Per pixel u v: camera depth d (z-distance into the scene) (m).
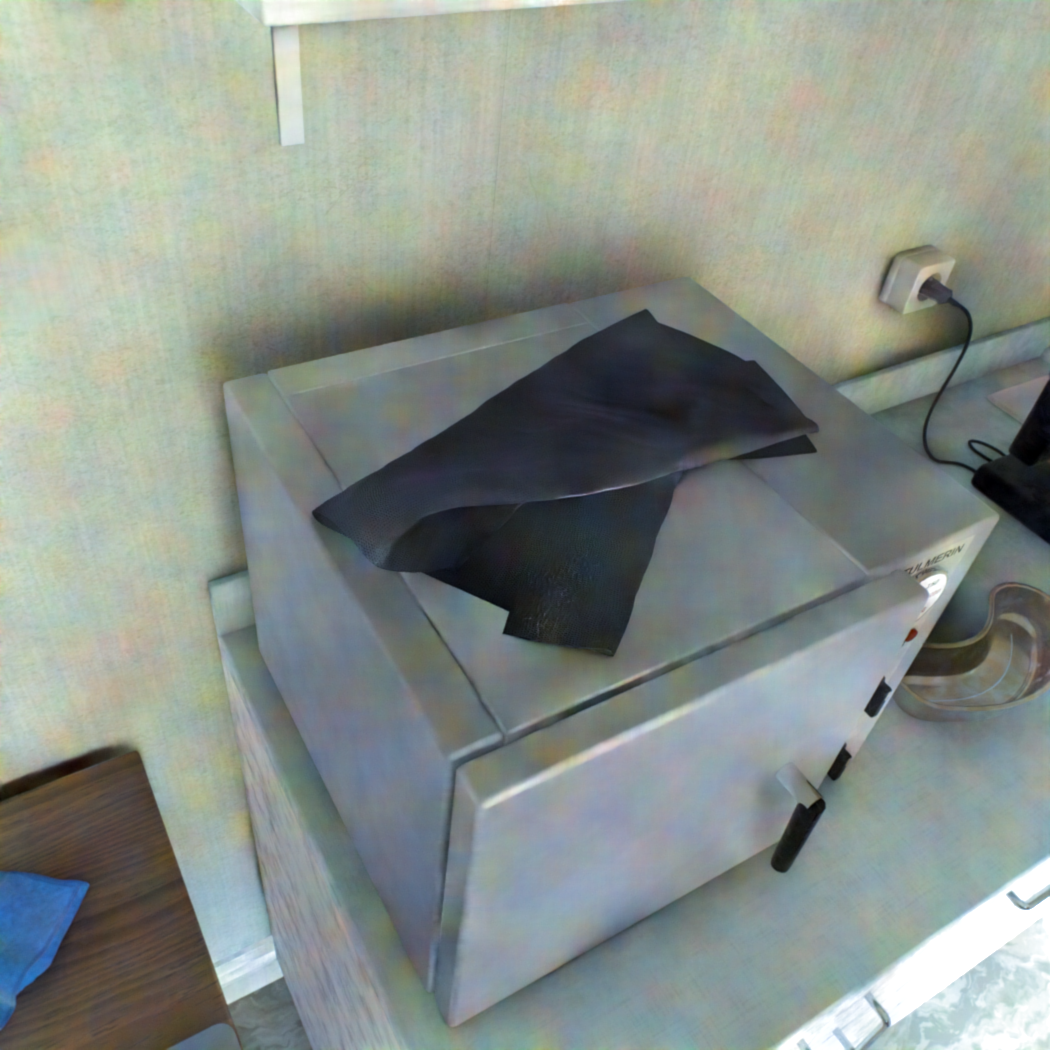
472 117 0.762
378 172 0.751
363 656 0.571
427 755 0.513
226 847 1.263
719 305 0.845
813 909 0.794
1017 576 1.114
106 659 0.936
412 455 0.640
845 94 0.957
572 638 0.546
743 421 0.705
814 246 1.087
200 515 0.881
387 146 0.741
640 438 0.671
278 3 0.447
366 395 0.701
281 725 0.877
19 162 0.617
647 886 0.696
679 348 0.783
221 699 1.064
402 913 0.689
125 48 0.606
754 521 0.639
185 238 0.706
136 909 0.883
